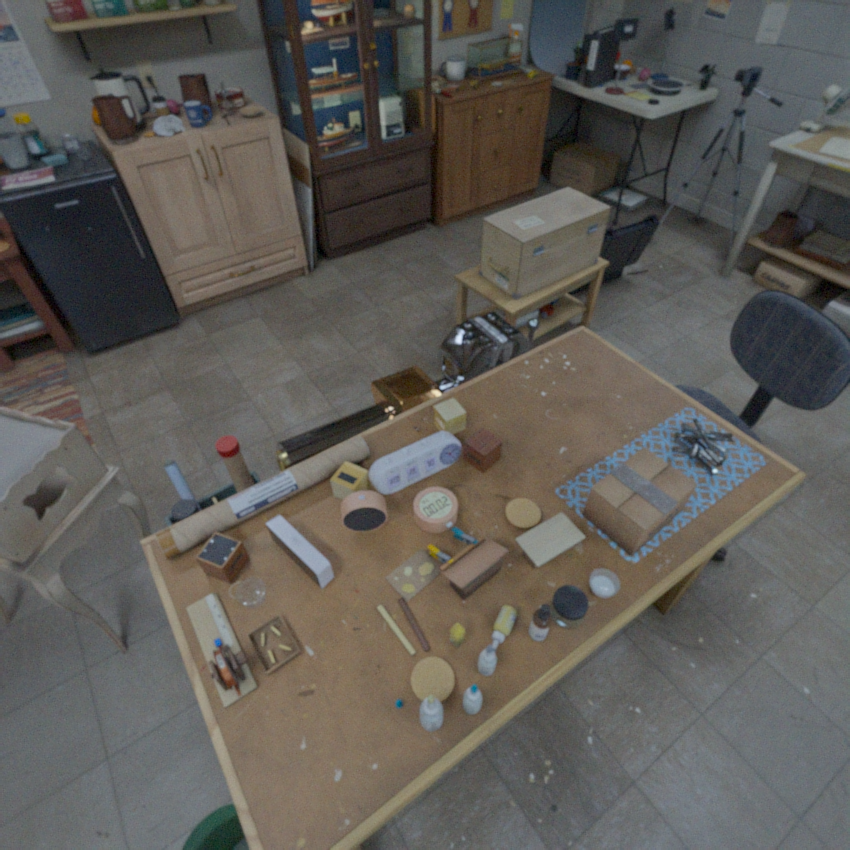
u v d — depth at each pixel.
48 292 3.027
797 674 1.732
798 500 2.187
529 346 2.176
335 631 1.069
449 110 3.266
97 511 1.547
